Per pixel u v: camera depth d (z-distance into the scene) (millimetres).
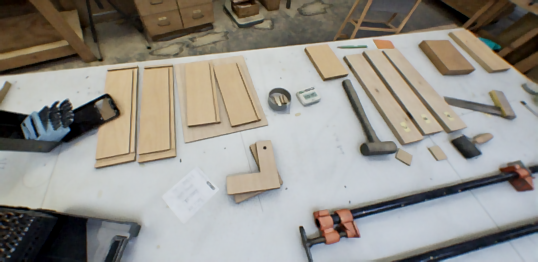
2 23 1316
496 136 720
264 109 693
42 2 1254
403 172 617
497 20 2526
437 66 881
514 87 865
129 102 646
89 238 453
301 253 485
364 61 839
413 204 545
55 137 533
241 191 510
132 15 2045
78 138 583
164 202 516
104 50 1770
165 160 572
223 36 2006
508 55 1999
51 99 641
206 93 684
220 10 2228
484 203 589
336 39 2095
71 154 558
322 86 771
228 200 532
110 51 1770
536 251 533
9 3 1481
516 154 687
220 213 515
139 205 508
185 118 641
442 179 616
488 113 774
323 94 751
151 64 754
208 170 568
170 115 641
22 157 543
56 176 526
